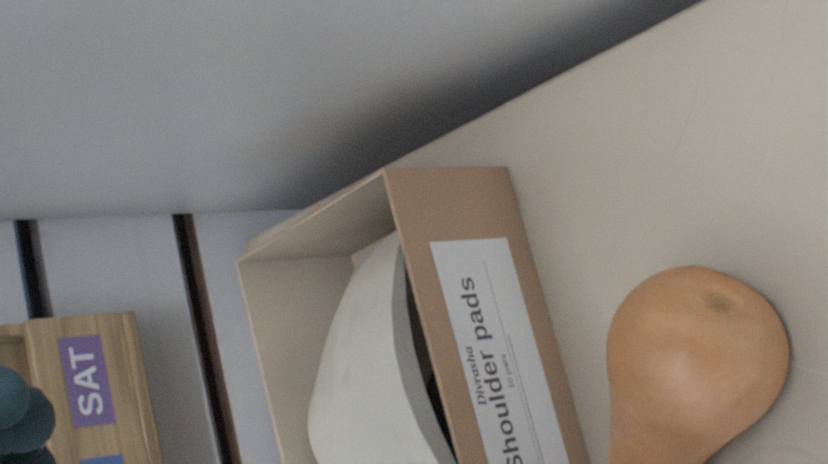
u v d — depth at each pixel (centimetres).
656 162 54.7
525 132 60.3
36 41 46.3
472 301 56.8
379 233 66.7
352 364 59.3
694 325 46.7
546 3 54.6
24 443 25.2
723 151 52.1
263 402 76.1
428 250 56.2
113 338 66.6
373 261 60.8
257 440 75.1
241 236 78.6
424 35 55.3
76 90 52.1
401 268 58.5
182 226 77.9
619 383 48.5
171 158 64.5
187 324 74.4
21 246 70.8
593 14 57.3
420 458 55.9
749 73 50.9
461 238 57.7
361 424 58.6
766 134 50.5
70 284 70.4
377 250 61.0
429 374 60.5
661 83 54.3
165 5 45.9
